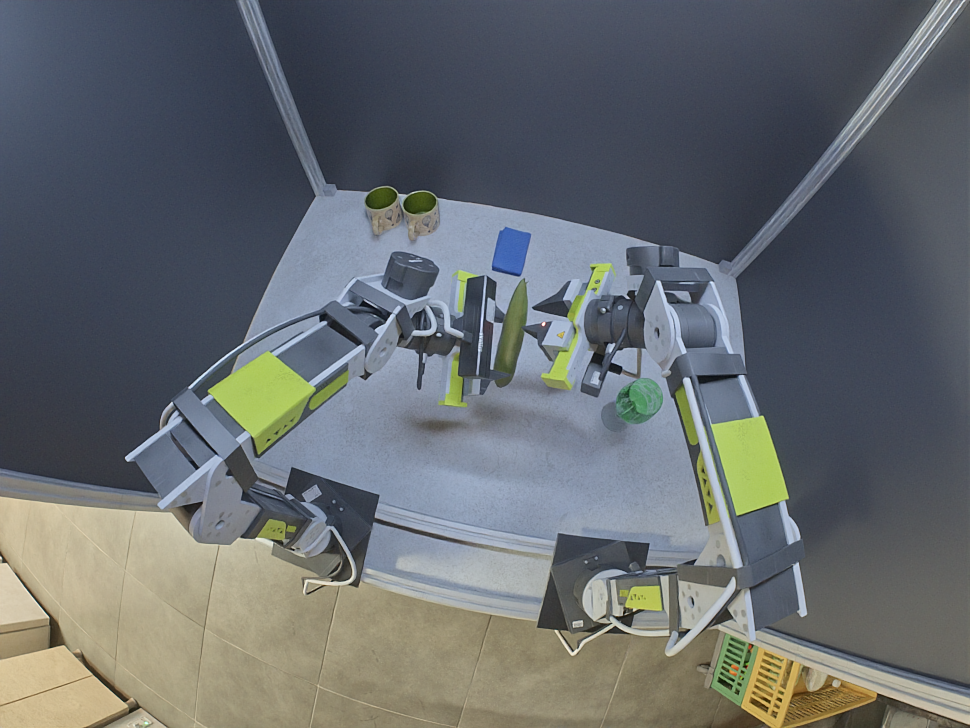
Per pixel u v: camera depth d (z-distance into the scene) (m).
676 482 0.678
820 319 0.511
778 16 0.282
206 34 0.377
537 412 0.734
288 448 0.706
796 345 0.580
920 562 0.201
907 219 0.290
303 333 0.362
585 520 0.659
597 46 0.459
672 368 0.290
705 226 0.768
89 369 0.374
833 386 0.457
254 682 1.059
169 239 0.494
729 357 0.279
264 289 0.832
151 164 0.400
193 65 0.388
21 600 0.873
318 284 0.841
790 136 0.460
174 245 0.510
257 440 0.265
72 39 0.177
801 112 0.406
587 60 0.490
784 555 0.183
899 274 0.316
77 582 1.110
